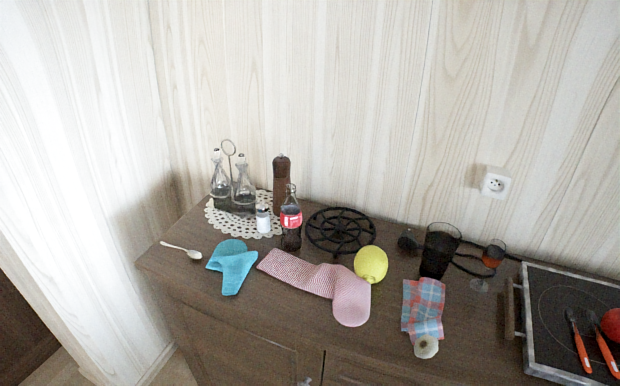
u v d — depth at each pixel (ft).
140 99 3.274
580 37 1.844
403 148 2.786
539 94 2.130
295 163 3.286
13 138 2.118
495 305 2.308
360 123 2.822
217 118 3.370
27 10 2.007
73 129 2.601
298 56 2.718
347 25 2.438
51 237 2.594
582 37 1.839
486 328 2.145
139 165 3.504
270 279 2.522
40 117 2.276
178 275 2.504
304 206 3.276
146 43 3.115
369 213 3.252
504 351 1.982
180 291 2.622
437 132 2.601
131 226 3.578
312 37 2.589
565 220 2.491
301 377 2.607
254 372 2.978
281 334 2.342
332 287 2.412
